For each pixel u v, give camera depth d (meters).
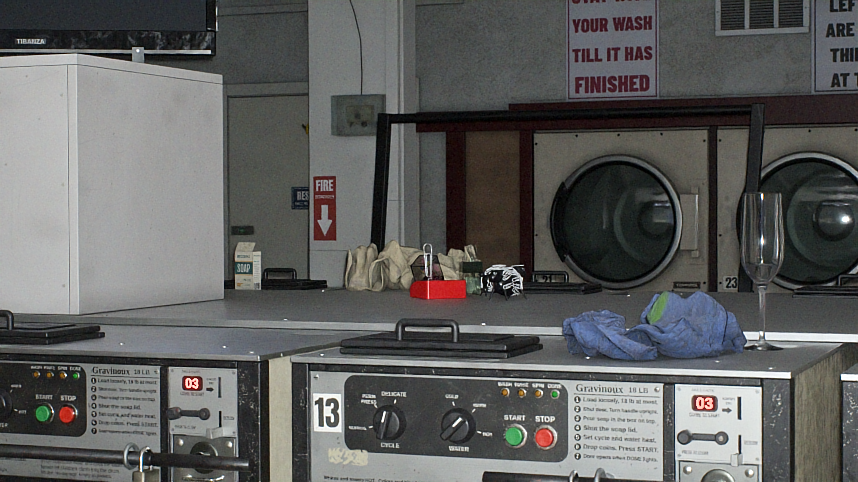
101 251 2.962
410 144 6.742
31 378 2.403
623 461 2.084
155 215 3.131
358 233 6.746
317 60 6.798
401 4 6.669
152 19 3.373
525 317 2.790
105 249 2.974
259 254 3.927
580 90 7.790
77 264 2.895
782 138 7.436
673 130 7.619
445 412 2.170
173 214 3.192
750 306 3.063
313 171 6.815
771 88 7.470
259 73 8.406
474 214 7.986
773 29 7.448
